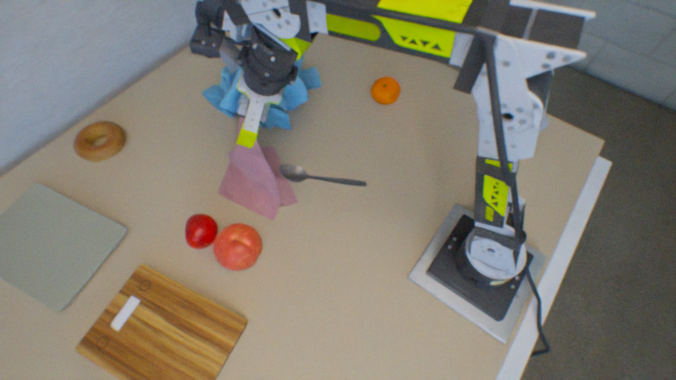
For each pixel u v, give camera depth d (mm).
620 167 1724
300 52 419
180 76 918
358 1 335
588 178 781
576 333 1346
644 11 1696
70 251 664
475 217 491
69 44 814
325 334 613
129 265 670
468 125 848
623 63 1898
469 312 622
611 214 1597
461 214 716
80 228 687
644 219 1587
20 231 682
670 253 1509
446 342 609
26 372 580
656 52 1780
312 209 732
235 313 610
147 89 894
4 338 605
